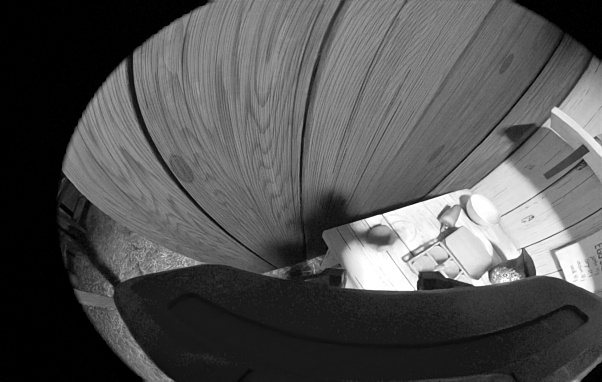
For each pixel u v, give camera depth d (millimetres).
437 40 85
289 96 132
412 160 395
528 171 384
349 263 304
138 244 573
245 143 164
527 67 112
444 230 423
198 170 153
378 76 143
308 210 412
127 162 59
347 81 139
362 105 186
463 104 239
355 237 343
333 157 271
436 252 356
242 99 107
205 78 59
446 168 548
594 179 170
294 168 254
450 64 133
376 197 526
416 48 101
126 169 63
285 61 86
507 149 366
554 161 286
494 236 473
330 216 510
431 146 363
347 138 241
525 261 307
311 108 164
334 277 99
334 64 109
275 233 448
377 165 354
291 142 201
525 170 393
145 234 153
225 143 147
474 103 242
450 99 218
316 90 139
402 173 442
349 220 625
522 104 241
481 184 568
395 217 405
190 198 185
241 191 238
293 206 362
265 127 158
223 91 85
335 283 99
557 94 124
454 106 240
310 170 277
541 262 392
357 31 67
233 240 367
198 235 267
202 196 194
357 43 85
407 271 322
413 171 459
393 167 390
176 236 222
